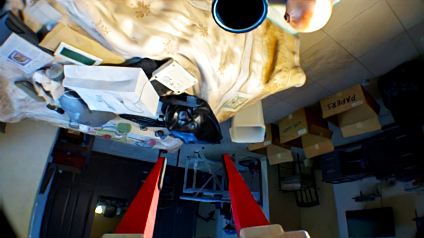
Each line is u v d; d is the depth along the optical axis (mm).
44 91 1130
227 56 997
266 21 1212
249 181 5019
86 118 1330
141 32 800
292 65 1150
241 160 4500
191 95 1233
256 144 2771
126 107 1035
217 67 959
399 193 2705
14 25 697
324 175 3458
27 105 1383
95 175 4247
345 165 3326
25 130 2166
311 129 2140
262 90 1102
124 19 770
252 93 1120
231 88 1075
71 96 1241
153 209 127
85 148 2665
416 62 1474
